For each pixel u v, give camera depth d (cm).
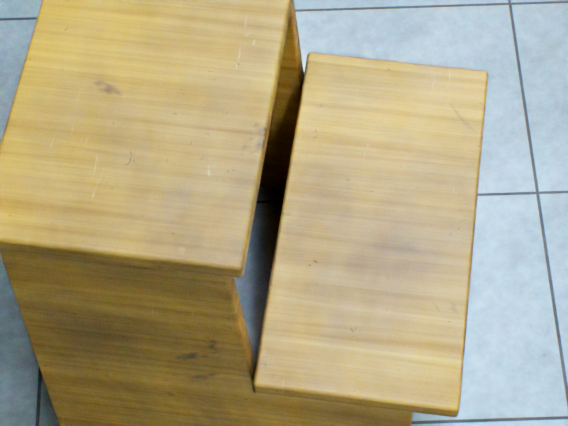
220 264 122.6
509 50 193.1
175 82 132.2
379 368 142.8
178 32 135.1
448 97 159.5
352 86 160.3
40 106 130.9
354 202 152.6
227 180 126.8
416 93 159.8
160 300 132.5
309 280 147.8
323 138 156.8
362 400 141.5
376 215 151.8
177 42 134.5
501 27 195.1
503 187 182.1
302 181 154.0
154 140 128.9
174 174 127.1
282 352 143.7
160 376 146.8
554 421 166.0
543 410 166.7
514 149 185.0
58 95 131.5
